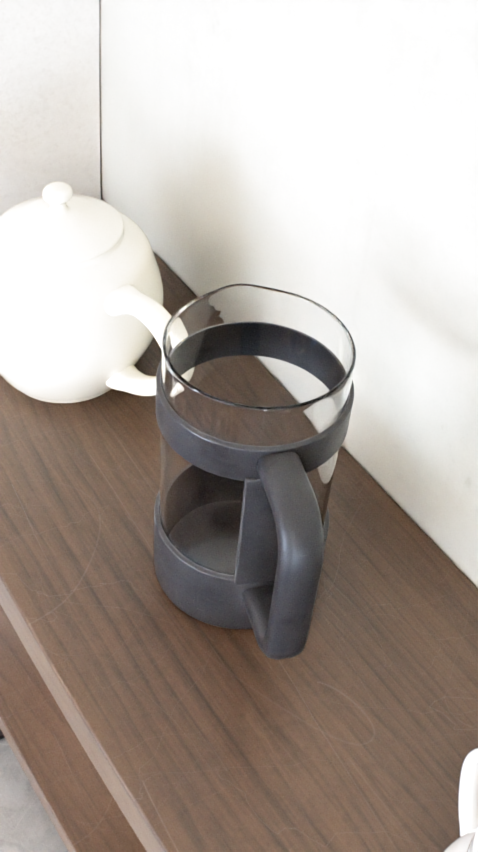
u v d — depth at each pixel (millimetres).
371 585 587
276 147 614
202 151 698
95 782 829
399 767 499
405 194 524
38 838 1028
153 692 522
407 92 492
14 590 563
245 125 636
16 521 600
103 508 614
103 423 669
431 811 481
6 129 781
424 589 587
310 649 550
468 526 581
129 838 793
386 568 597
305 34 545
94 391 668
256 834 467
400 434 610
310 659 545
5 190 820
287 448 453
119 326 625
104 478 633
